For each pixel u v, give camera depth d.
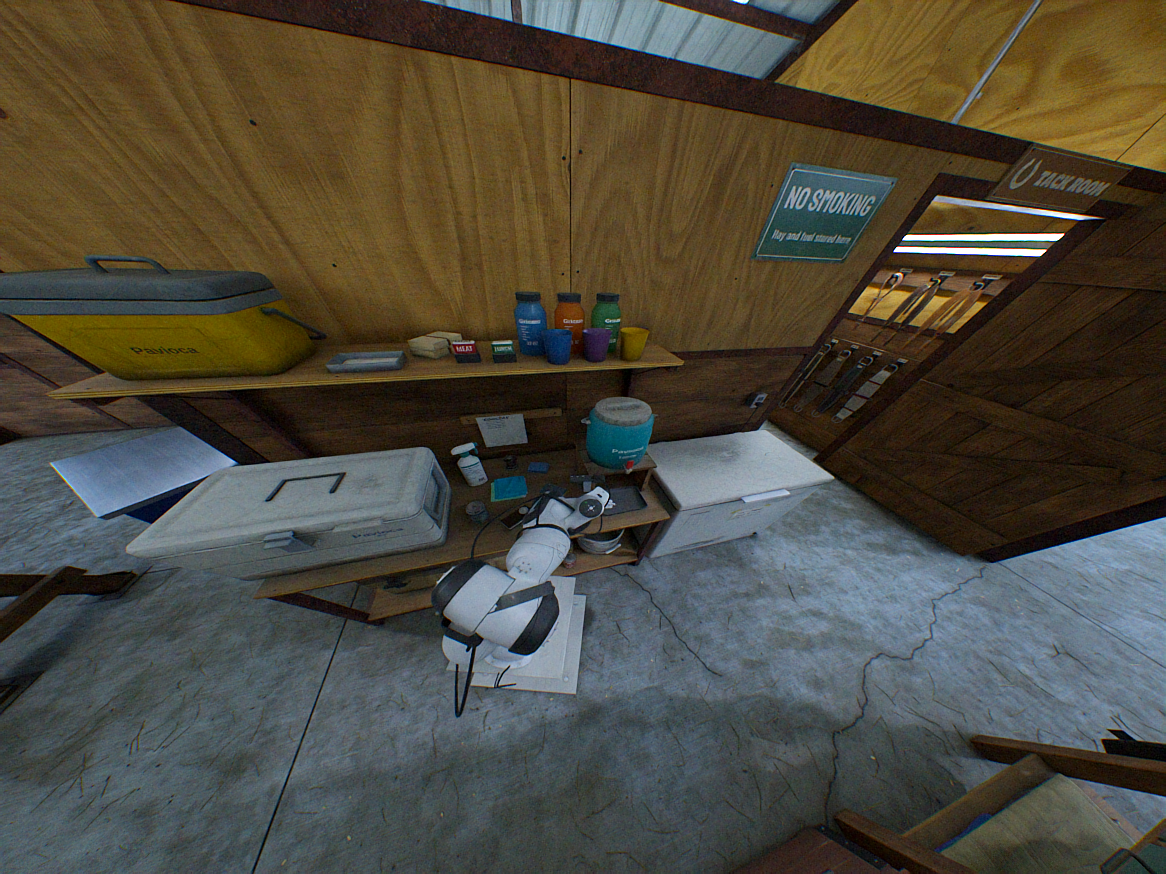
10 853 0.846
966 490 1.757
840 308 1.234
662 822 0.943
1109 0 1.203
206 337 0.564
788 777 1.037
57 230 0.576
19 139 0.493
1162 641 1.480
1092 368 1.288
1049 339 1.384
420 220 0.696
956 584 1.692
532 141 0.640
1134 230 1.155
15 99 0.466
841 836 0.852
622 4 2.047
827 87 2.173
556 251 0.815
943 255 1.775
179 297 0.504
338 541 0.807
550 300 0.916
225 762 1.007
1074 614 1.576
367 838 0.893
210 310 0.529
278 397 0.945
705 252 0.917
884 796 1.010
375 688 1.189
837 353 2.451
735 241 0.913
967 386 1.648
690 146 0.710
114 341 0.539
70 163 0.522
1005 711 1.218
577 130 0.643
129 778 0.969
